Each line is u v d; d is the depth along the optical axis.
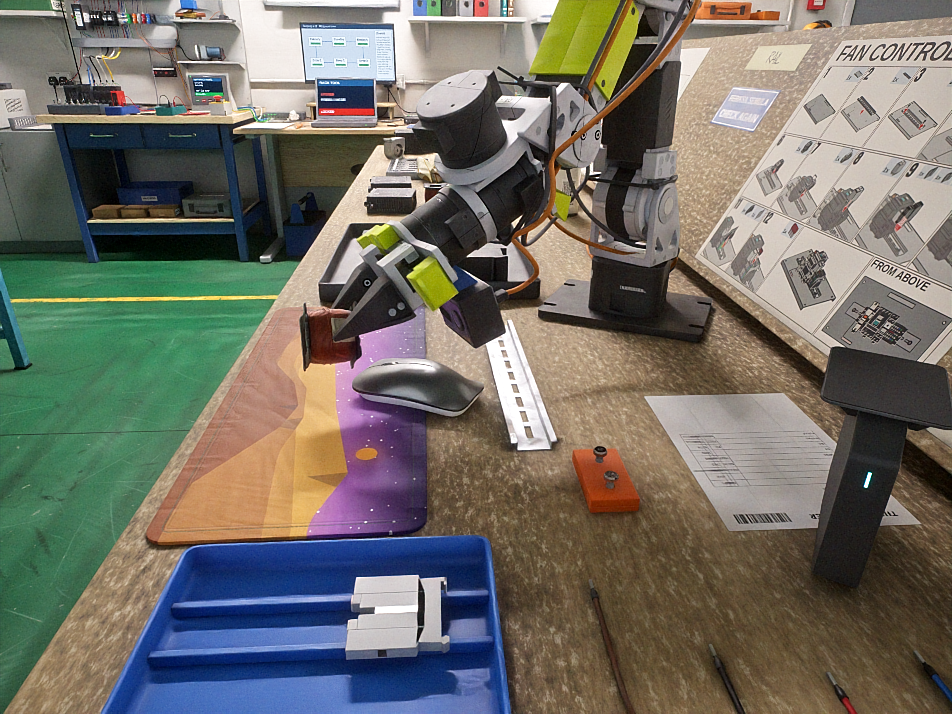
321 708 0.286
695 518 0.412
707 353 0.647
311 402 0.542
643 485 0.444
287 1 3.786
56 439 1.976
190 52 3.666
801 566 0.373
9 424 2.055
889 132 0.629
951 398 0.332
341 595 0.346
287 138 3.964
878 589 0.357
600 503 0.413
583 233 1.099
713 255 0.830
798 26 4.027
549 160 0.498
